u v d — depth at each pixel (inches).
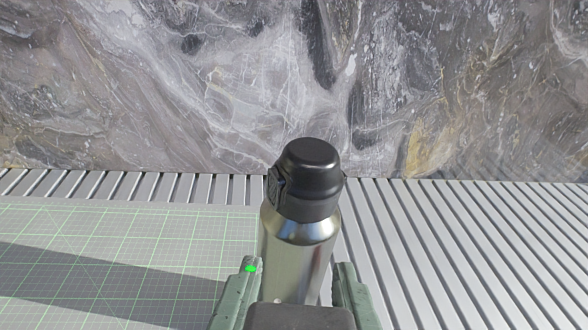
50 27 16.48
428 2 17.33
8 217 18.43
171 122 20.74
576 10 18.33
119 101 19.47
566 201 25.94
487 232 21.97
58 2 15.79
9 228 17.83
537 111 22.80
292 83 19.71
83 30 16.71
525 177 27.27
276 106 20.66
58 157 21.72
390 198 23.78
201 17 16.81
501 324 16.51
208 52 18.03
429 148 24.17
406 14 17.64
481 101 21.82
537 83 21.28
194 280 16.50
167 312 15.02
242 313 5.15
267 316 3.31
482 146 24.51
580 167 27.06
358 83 20.11
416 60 19.45
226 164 23.42
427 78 20.31
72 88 18.68
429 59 19.49
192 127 21.12
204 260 17.54
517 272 19.43
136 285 15.93
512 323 16.66
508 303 17.57
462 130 23.32
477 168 26.03
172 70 18.51
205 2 16.37
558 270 19.90
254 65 18.76
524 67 20.42
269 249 10.13
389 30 18.13
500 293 18.04
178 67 18.43
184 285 16.22
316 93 20.31
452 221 22.48
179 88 19.27
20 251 16.75
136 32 17.01
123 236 18.24
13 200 19.50
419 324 16.26
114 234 18.28
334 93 20.42
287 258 9.88
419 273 18.72
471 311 16.92
